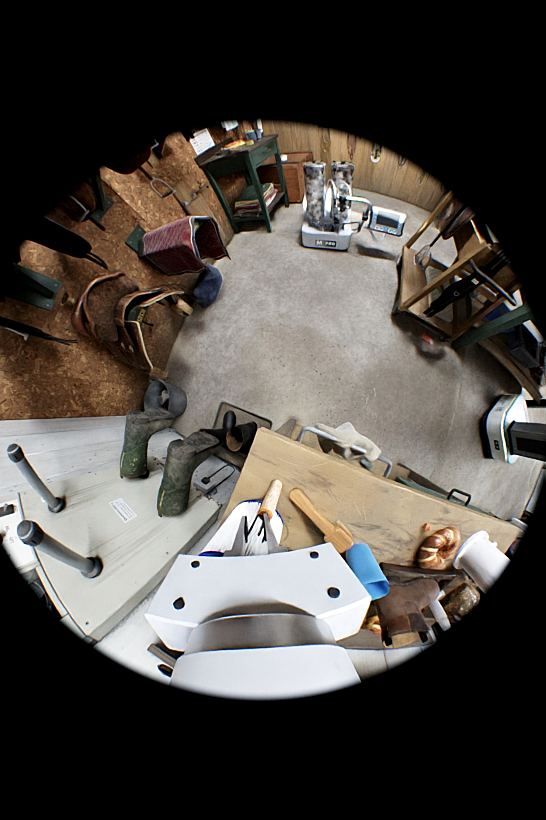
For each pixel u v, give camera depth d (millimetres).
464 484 679
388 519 206
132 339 550
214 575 65
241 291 1196
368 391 957
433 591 113
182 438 1265
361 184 689
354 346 975
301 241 1037
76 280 407
